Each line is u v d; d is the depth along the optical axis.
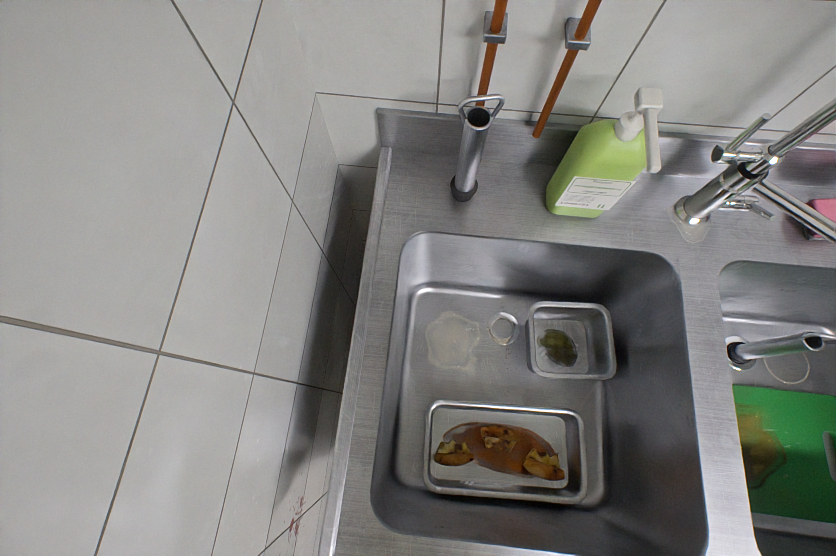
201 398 0.404
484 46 0.546
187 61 0.333
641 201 0.738
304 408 0.774
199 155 0.360
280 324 0.600
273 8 0.479
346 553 0.567
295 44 0.555
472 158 0.610
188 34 0.331
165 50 0.307
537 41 0.532
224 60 0.386
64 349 0.246
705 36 0.505
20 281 0.217
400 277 0.722
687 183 0.750
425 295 0.981
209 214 0.385
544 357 0.937
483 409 0.888
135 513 0.326
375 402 0.628
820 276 0.731
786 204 0.584
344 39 0.558
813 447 0.873
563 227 0.721
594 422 0.896
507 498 0.791
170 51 0.312
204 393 0.408
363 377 0.639
